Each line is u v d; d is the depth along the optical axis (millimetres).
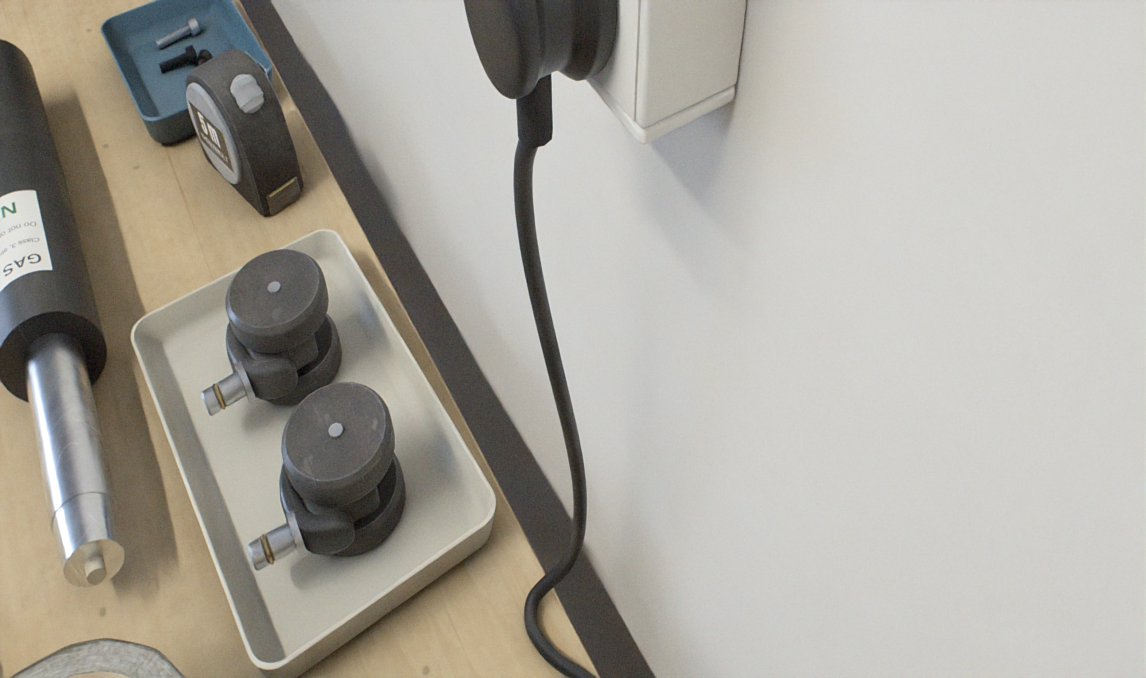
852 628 283
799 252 248
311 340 470
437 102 489
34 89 596
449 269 574
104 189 591
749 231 265
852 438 253
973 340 202
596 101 325
